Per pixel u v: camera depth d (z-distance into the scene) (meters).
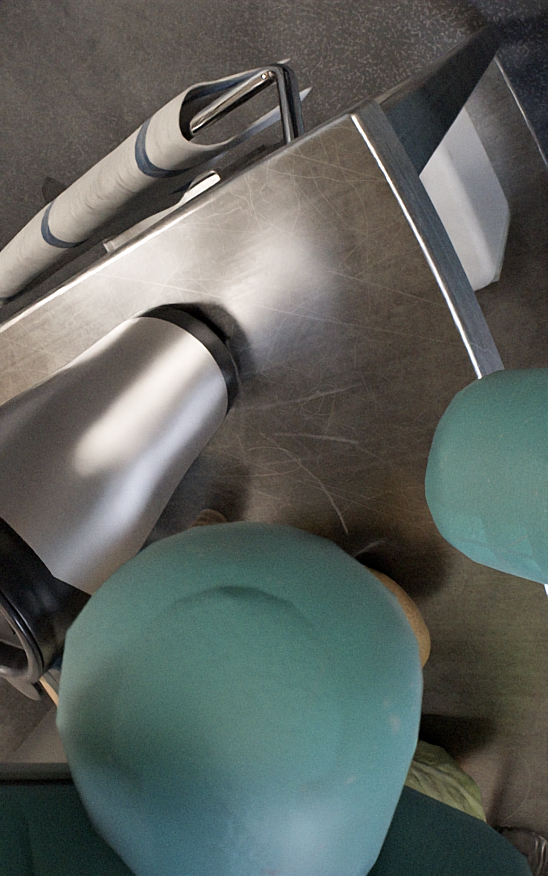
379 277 0.214
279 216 0.227
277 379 0.277
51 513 0.207
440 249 0.201
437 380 0.221
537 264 0.650
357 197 0.201
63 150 1.343
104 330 0.332
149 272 0.288
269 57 0.924
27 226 0.436
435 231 0.202
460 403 0.065
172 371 0.260
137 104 1.151
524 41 0.638
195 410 0.262
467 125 0.580
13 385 0.419
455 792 0.284
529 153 0.578
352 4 0.775
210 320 0.282
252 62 0.949
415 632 0.256
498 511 0.056
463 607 0.274
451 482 0.063
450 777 0.293
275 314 0.257
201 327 0.279
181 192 0.497
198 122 0.291
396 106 0.229
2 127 1.407
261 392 0.288
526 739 0.288
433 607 0.288
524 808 0.319
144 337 0.270
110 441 0.228
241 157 0.991
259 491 0.328
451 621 0.284
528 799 0.312
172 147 0.306
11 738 0.936
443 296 0.200
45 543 0.203
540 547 0.051
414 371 0.226
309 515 0.313
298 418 0.282
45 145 1.365
